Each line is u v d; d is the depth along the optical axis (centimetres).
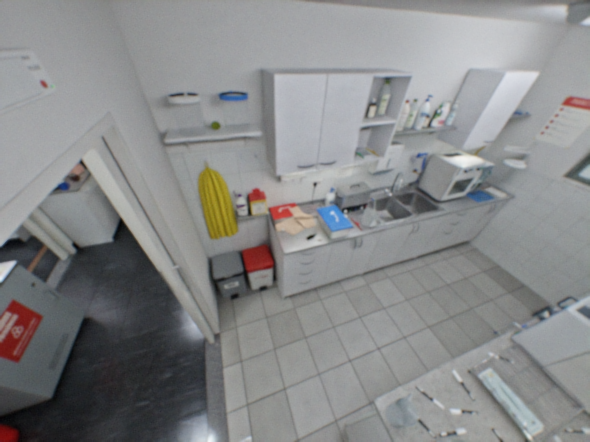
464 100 199.6
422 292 255.1
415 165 250.3
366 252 230.9
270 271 235.6
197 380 183.5
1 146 36.7
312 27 134.3
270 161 168.6
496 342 130.1
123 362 192.0
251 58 134.2
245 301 239.8
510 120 250.3
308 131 144.9
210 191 178.0
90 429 159.0
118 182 85.7
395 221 215.1
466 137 204.3
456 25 162.8
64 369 186.7
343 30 140.8
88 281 253.2
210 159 165.9
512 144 252.9
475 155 270.8
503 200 255.4
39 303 174.4
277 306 236.4
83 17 74.2
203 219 200.2
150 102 131.7
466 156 235.6
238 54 130.8
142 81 124.2
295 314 230.2
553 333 111.1
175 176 163.7
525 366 120.7
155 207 104.7
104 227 286.3
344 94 136.7
